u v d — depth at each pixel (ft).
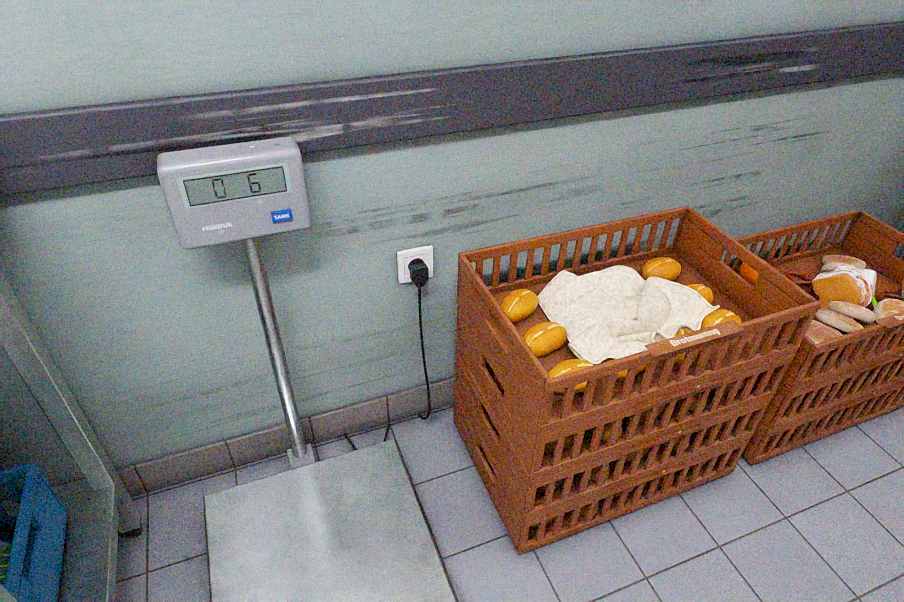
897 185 6.095
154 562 4.214
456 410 5.031
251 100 3.168
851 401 4.911
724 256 5.706
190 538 4.361
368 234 4.036
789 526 4.550
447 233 4.284
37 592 3.120
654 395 3.636
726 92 4.386
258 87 3.211
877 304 4.919
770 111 4.775
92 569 3.507
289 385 4.226
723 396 4.278
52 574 3.335
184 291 3.771
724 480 4.860
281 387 4.196
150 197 3.343
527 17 3.544
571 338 3.922
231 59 3.080
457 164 3.970
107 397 4.028
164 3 2.828
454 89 3.565
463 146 3.905
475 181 4.106
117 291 3.602
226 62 3.079
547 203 4.470
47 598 3.213
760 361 3.891
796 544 4.436
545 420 3.356
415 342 4.824
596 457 3.838
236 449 4.729
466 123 3.732
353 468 4.558
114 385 3.992
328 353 4.542
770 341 3.794
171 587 4.081
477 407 4.446
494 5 3.427
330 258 4.036
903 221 5.845
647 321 3.899
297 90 3.227
